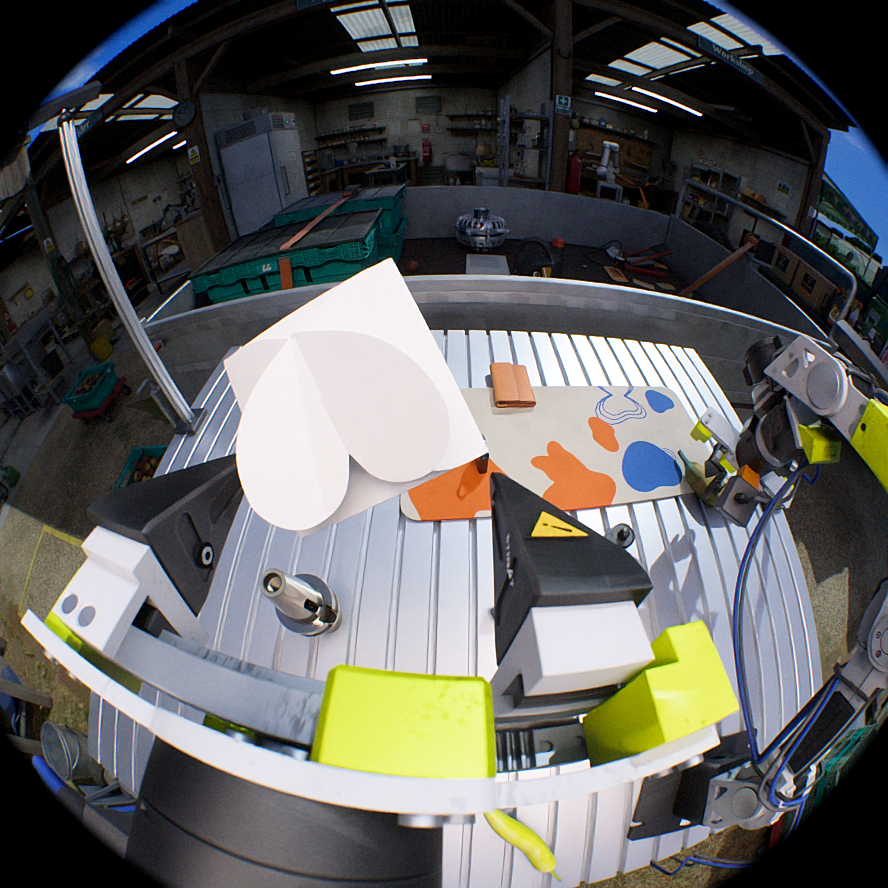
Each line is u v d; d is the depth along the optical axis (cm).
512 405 54.2
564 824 17.5
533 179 263.4
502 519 8.8
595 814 17.7
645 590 5.6
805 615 26.2
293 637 33.0
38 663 60.4
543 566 6.2
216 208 258.9
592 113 401.0
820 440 15.3
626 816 16.9
